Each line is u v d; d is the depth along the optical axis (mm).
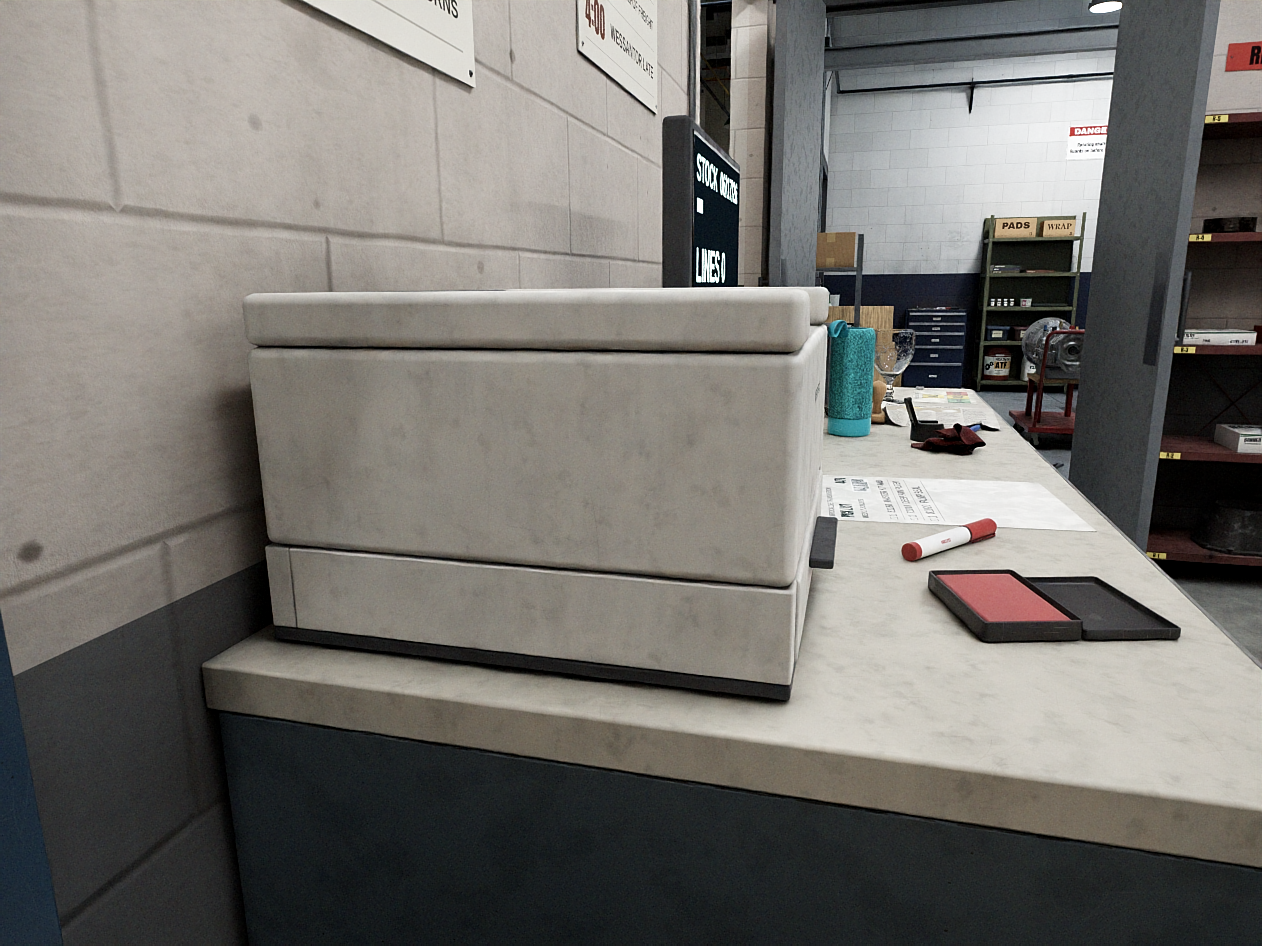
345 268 708
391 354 522
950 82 8971
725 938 500
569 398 495
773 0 3578
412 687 530
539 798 515
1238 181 3276
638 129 1589
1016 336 8976
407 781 540
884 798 453
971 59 5939
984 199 9127
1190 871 417
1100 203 3384
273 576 583
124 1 487
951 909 456
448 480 529
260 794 577
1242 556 3213
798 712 494
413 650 565
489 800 525
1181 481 3561
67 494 467
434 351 515
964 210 9203
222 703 568
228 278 578
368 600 566
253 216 598
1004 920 450
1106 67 8563
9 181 427
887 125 9226
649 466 490
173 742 551
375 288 754
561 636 531
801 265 3509
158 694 536
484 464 519
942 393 1897
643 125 1623
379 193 752
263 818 581
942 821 448
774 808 472
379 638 571
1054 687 522
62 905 477
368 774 547
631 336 476
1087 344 3485
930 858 453
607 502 502
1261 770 431
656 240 1772
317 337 532
